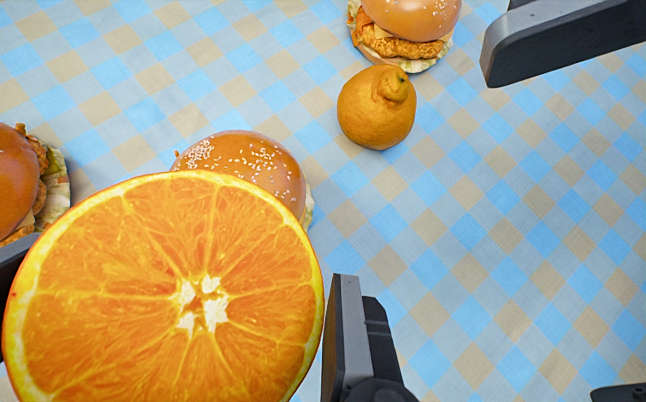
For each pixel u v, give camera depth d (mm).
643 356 301
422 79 356
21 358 69
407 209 311
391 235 302
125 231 84
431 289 293
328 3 368
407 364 272
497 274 305
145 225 86
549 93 374
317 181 307
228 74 326
